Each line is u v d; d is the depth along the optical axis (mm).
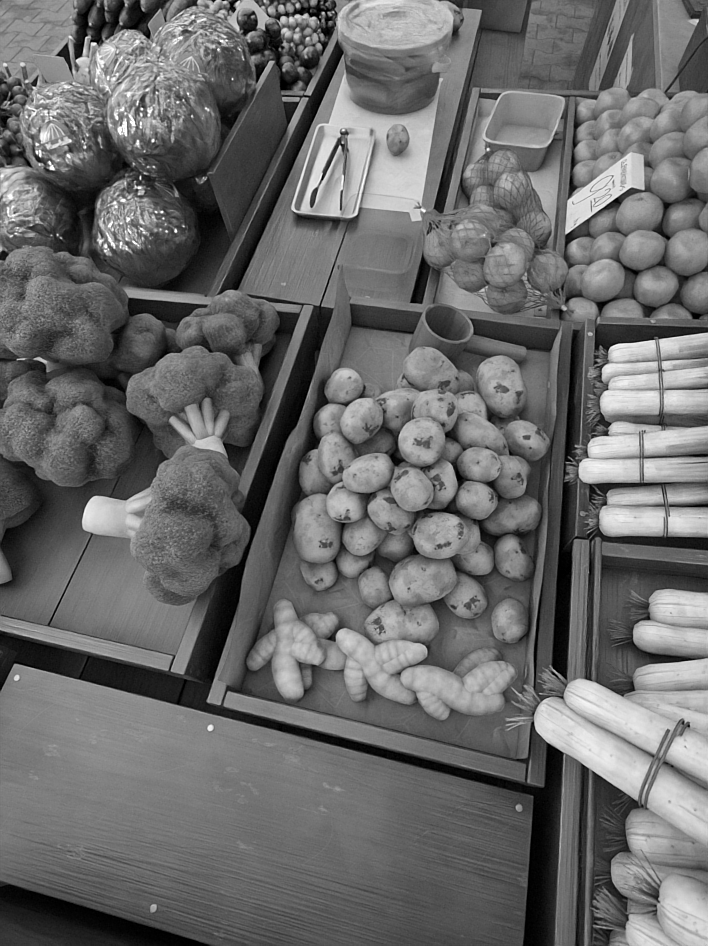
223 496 539
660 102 1046
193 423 678
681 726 421
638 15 1703
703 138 795
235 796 566
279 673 610
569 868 481
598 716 450
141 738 592
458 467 638
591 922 420
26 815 560
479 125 1206
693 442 577
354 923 518
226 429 728
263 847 546
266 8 1285
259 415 760
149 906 525
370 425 668
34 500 746
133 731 595
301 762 580
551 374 801
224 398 694
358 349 877
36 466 648
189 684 773
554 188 1082
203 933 515
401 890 529
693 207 831
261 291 943
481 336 860
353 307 868
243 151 967
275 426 749
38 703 609
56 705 608
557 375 774
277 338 879
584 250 925
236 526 555
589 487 717
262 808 561
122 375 770
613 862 464
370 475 597
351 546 648
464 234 831
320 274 961
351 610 681
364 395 774
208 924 518
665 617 559
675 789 402
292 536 674
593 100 1127
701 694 489
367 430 668
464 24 1354
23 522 743
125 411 700
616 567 627
